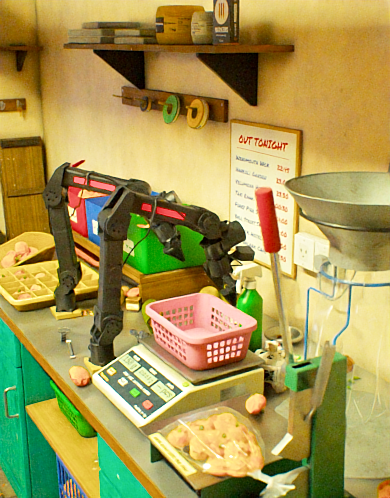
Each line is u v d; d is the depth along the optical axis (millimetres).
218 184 2311
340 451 1245
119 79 2852
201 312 1792
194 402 1541
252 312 1855
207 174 2362
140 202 1727
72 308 2156
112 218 1691
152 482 1359
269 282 2139
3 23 3538
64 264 2109
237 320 1674
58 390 2137
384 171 1659
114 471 1562
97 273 2419
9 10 3537
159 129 2614
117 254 1739
